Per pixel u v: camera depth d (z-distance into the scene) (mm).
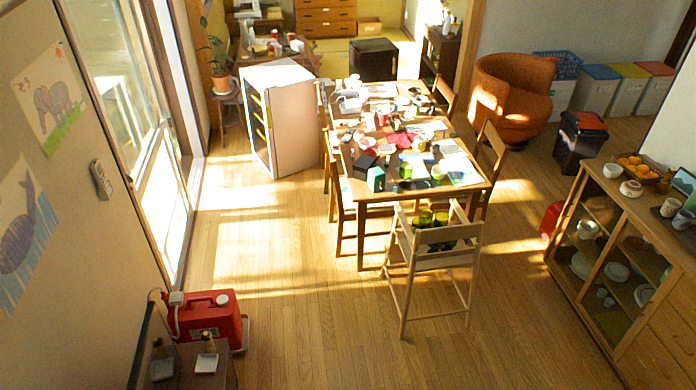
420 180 2585
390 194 2490
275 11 6383
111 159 1882
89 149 1683
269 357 2444
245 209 3439
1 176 1156
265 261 3010
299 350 2479
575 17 4213
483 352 2469
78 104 1618
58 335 1356
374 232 2961
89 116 1707
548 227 3059
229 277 2898
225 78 3785
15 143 1228
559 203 3006
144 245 2189
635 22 4338
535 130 3865
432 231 2126
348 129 3017
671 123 2288
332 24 6292
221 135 4055
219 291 2390
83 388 1474
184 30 3528
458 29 4668
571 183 3708
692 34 4406
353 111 3234
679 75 2214
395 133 3012
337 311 2688
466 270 2948
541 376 2355
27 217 1253
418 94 3373
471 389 2300
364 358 2441
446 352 2469
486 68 4053
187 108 3677
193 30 3763
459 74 4448
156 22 3286
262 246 3122
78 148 1596
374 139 2954
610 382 2326
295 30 6386
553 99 4354
